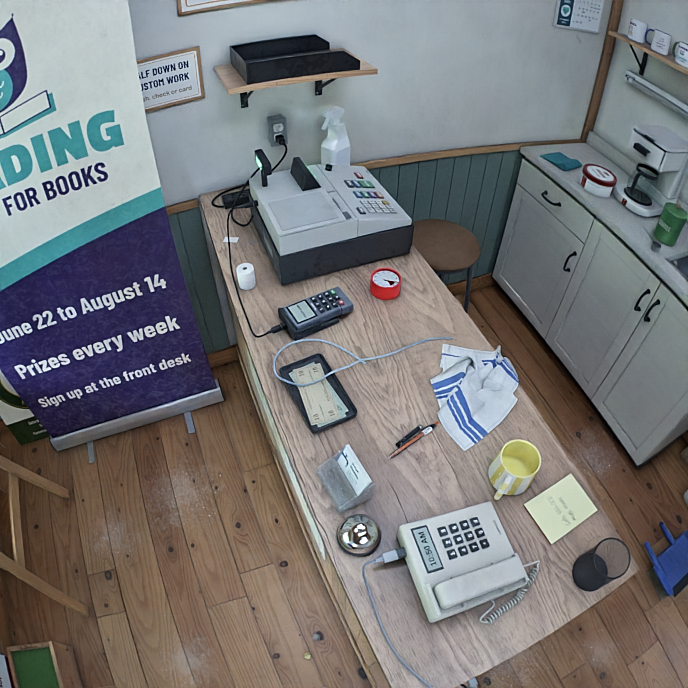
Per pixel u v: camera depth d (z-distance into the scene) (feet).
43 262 4.323
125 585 5.155
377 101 5.316
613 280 5.807
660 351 5.298
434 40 4.907
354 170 4.834
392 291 4.168
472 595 2.380
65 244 4.320
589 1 4.929
